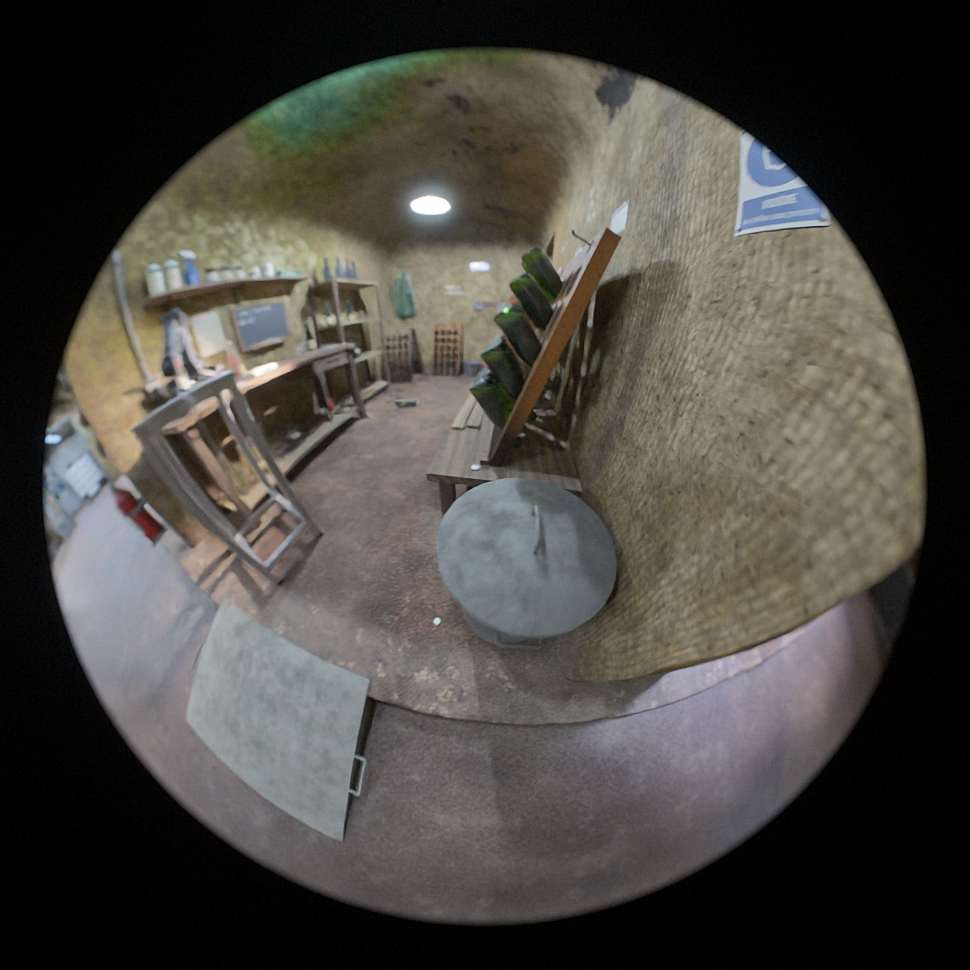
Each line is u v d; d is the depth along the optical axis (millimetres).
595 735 464
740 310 128
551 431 1099
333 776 259
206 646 404
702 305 193
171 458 382
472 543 435
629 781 279
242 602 627
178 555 639
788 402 98
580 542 442
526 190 888
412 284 2482
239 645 483
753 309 108
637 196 211
